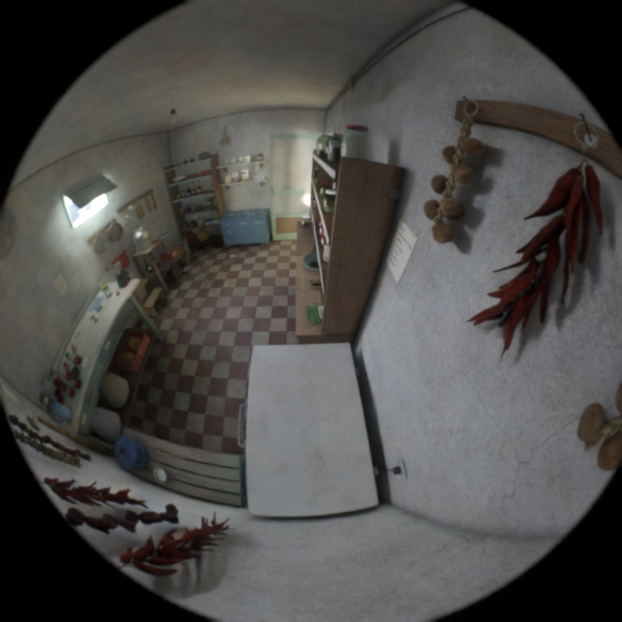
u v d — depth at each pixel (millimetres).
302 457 698
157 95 441
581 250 81
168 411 1340
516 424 189
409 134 465
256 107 1744
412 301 615
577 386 87
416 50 184
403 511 438
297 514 493
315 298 1464
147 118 765
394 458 638
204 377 1681
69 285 757
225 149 2323
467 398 340
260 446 711
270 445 722
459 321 396
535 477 89
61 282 635
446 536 166
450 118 267
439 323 474
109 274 1407
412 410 574
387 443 727
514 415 200
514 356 232
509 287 214
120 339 1555
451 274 420
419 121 388
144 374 1529
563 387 114
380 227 730
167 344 1861
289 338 2132
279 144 2448
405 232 624
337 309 1076
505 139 158
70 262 739
